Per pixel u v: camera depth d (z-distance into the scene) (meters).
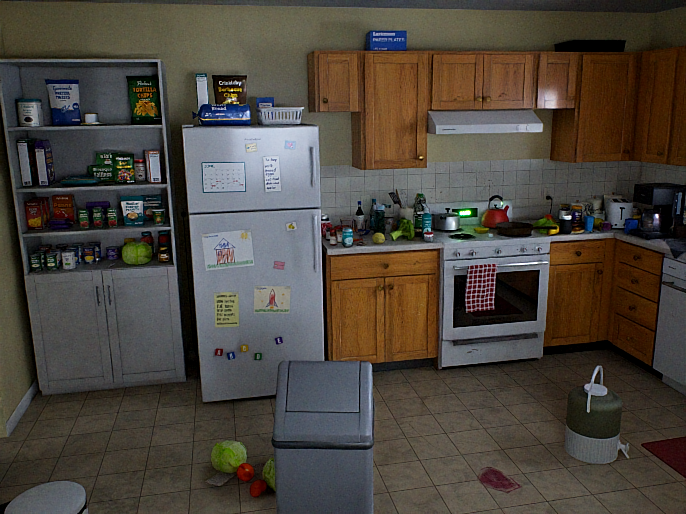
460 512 2.749
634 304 4.136
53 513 2.091
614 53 4.311
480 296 4.040
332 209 4.461
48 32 3.846
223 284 3.611
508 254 4.102
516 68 4.179
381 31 4.002
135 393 3.981
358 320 4.048
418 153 4.164
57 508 2.115
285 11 4.100
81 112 3.974
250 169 3.497
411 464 3.130
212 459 3.058
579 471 3.046
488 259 4.067
